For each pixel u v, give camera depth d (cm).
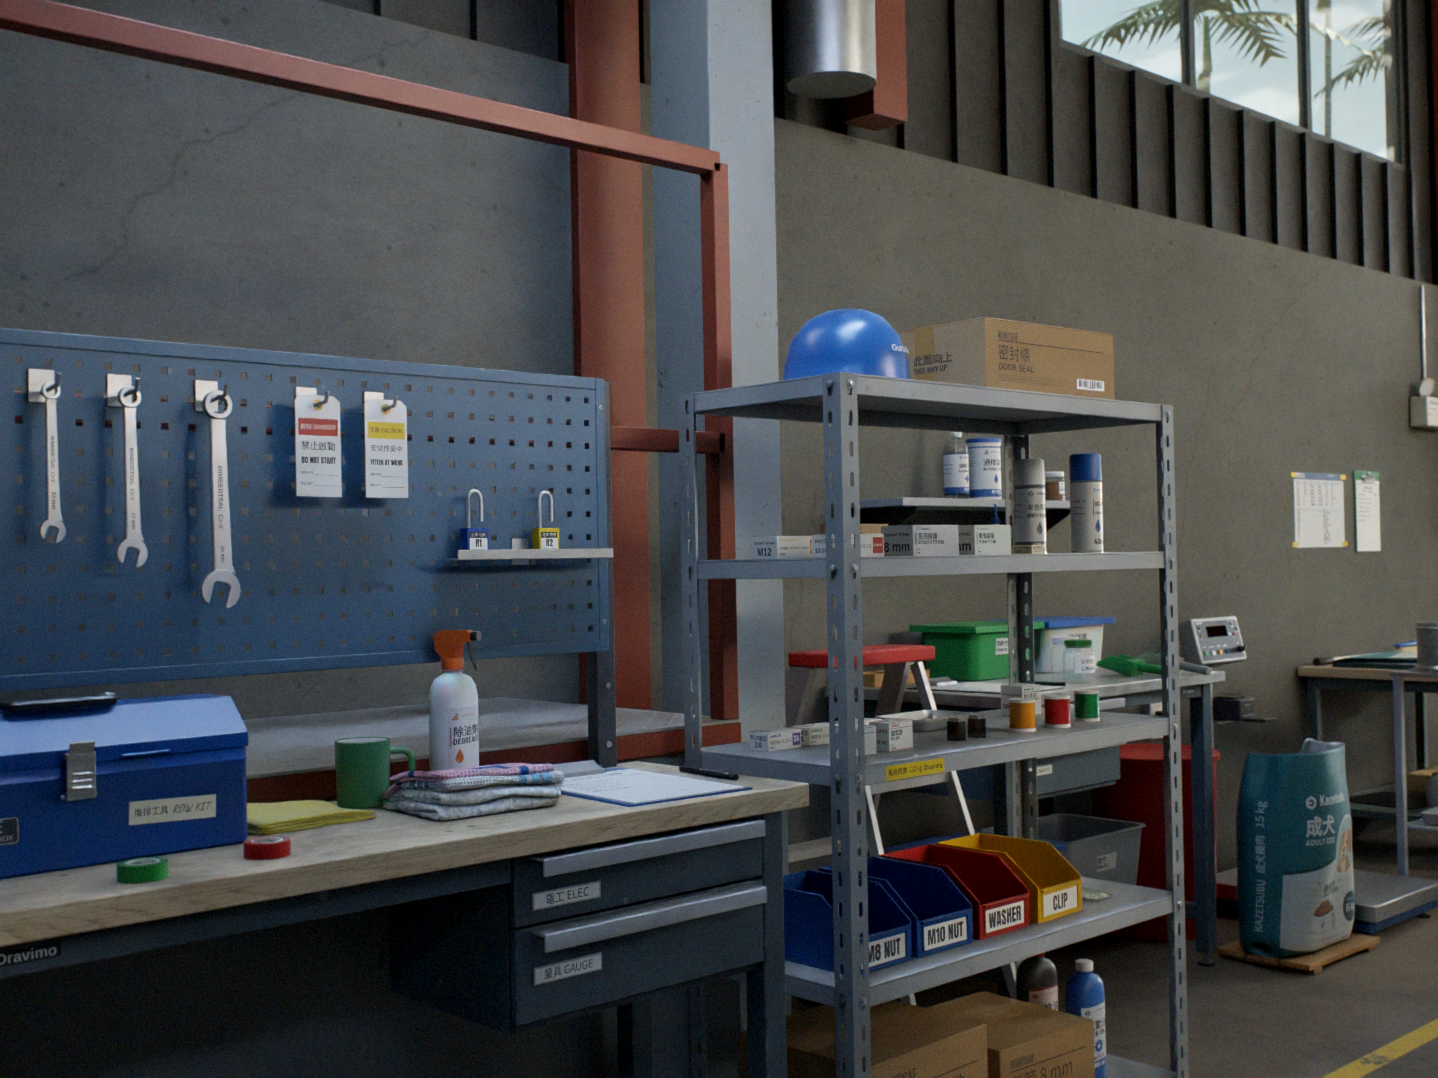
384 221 334.2
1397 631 667.9
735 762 267.4
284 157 318.6
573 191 368.0
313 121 323.3
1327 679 598.1
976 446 451.2
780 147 417.4
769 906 236.1
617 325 373.7
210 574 206.9
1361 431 649.0
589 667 261.4
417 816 213.6
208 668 211.4
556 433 252.6
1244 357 584.0
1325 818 442.1
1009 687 323.3
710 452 286.2
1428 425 675.2
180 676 208.7
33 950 163.1
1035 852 308.0
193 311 304.6
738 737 288.5
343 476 226.2
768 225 343.3
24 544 195.5
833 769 249.7
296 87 233.4
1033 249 494.4
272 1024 225.6
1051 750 285.2
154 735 187.9
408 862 190.2
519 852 201.4
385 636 230.3
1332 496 629.6
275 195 317.0
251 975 223.5
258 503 217.1
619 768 257.5
